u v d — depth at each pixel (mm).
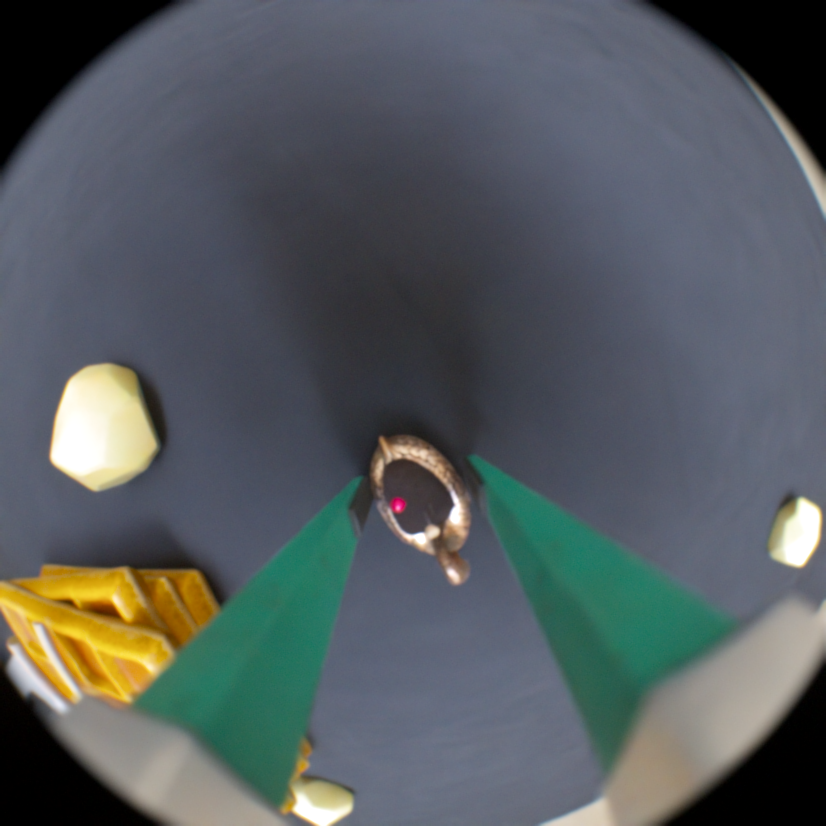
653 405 134
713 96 105
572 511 140
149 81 97
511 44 105
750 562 155
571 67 108
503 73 109
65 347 121
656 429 136
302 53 104
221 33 95
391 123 114
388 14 100
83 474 93
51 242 110
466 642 148
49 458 128
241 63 102
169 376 126
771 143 109
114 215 112
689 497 142
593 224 123
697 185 119
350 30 102
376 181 118
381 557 140
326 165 116
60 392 124
